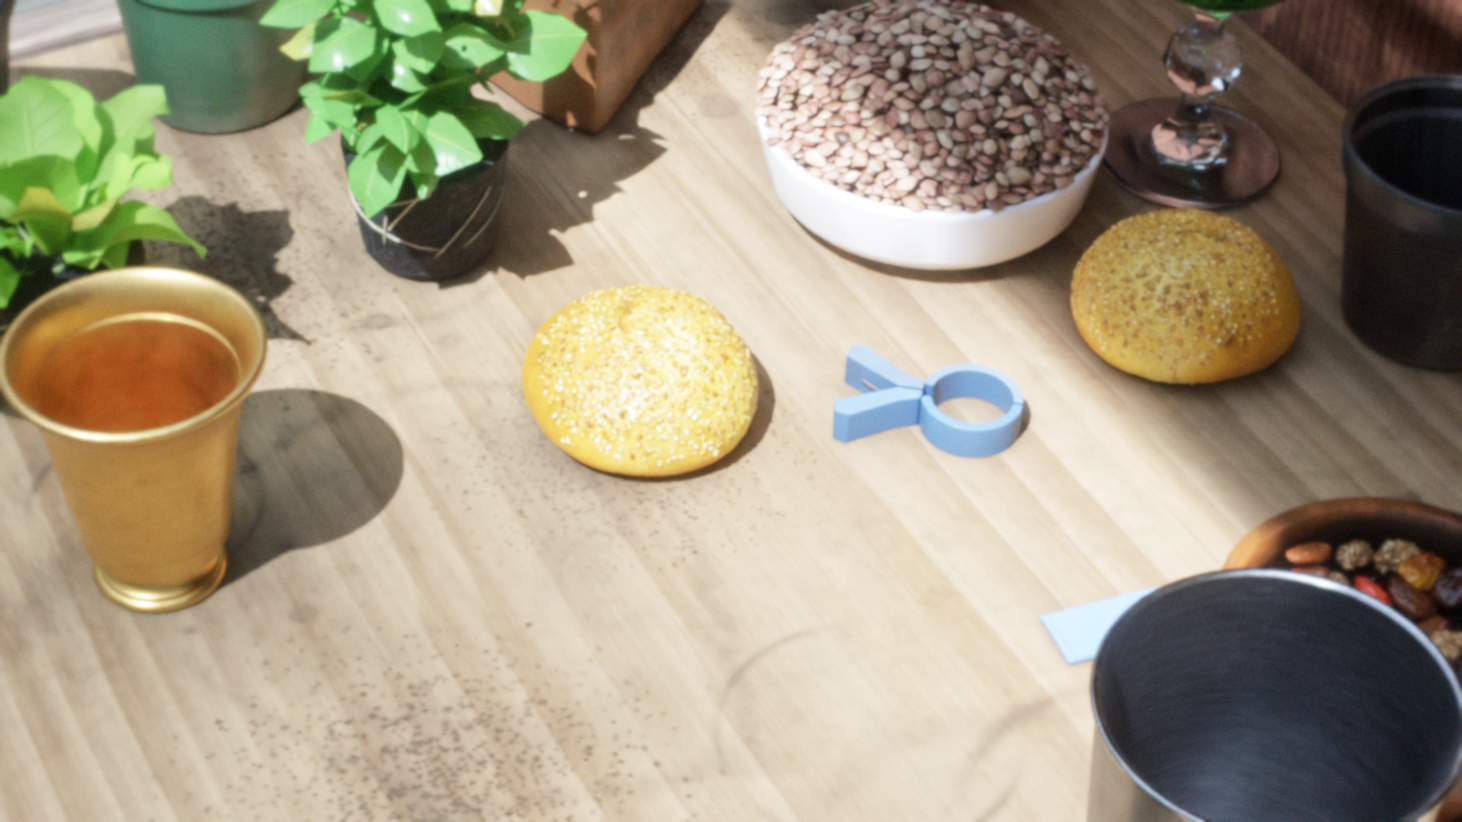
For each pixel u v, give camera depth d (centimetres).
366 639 82.6
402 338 93.0
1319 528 81.1
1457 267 90.0
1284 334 92.2
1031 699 81.7
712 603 84.2
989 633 83.7
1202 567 86.1
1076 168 94.9
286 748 79.2
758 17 108.3
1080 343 94.0
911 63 94.8
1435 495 89.0
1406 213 89.2
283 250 96.3
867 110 93.8
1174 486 88.9
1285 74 106.7
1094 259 93.3
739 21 108.0
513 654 82.3
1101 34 108.3
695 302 89.5
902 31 95.5
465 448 89.0
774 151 95.4
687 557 85.7
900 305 95.2
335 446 88.9
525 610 83.7
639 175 100.3
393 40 88.7
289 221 97.6
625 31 101.2
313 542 85.6
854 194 93.5
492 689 81.3
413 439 89.3
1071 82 96.3
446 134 88.6
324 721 80.1
